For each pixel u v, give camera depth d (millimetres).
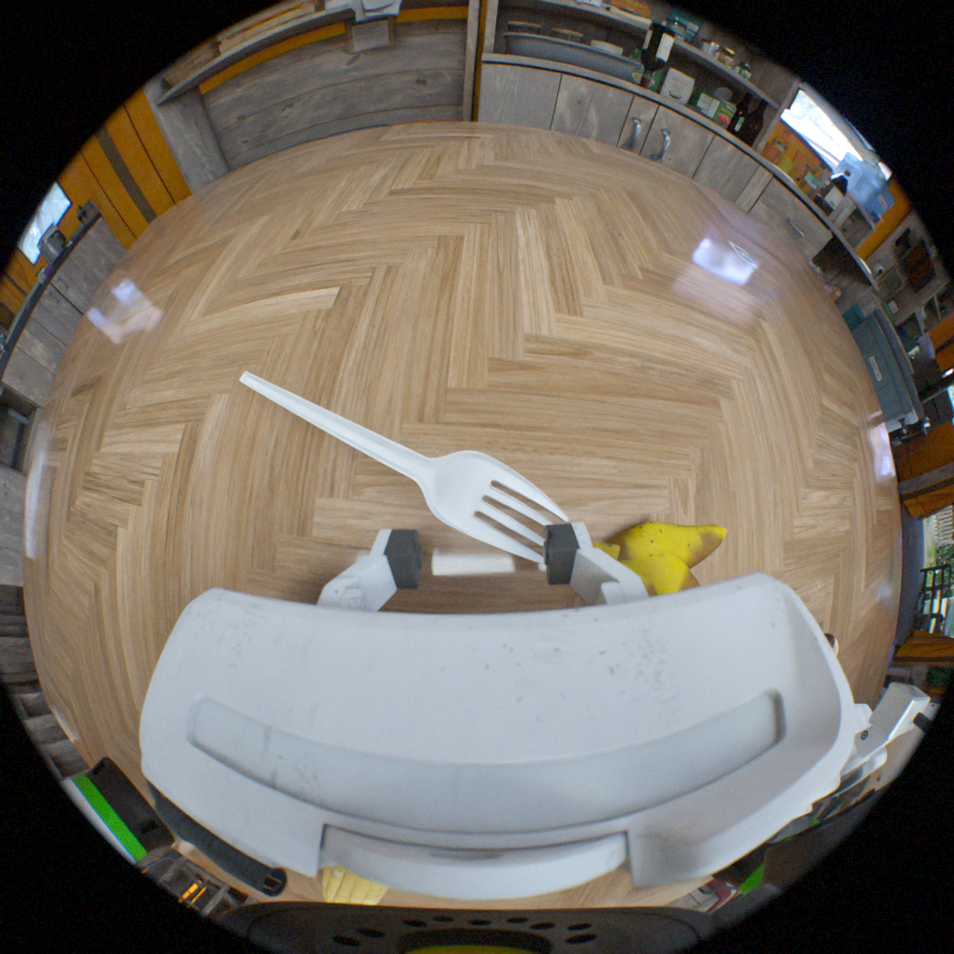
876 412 235
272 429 161
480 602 146
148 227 276
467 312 184
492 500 158
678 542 148
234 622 66
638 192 263
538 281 195
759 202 410
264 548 145
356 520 152
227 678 50
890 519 180
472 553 152
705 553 152
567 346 182
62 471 135
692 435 173
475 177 238
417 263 195
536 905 72
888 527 176
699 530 156
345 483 156
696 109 270
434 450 162
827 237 326
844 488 178
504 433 166
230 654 57
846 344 265
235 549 144
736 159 306
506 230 210
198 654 54
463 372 174
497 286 191
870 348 497
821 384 210
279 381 168
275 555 145
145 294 197
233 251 205
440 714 50
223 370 169
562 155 280
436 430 165
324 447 160
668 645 57
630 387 178
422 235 204
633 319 193
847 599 149
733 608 60
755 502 166
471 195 225
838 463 185
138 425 157
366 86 413
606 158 298
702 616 61
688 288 211
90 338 185
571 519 158
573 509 159
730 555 156
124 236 541
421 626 70
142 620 122
